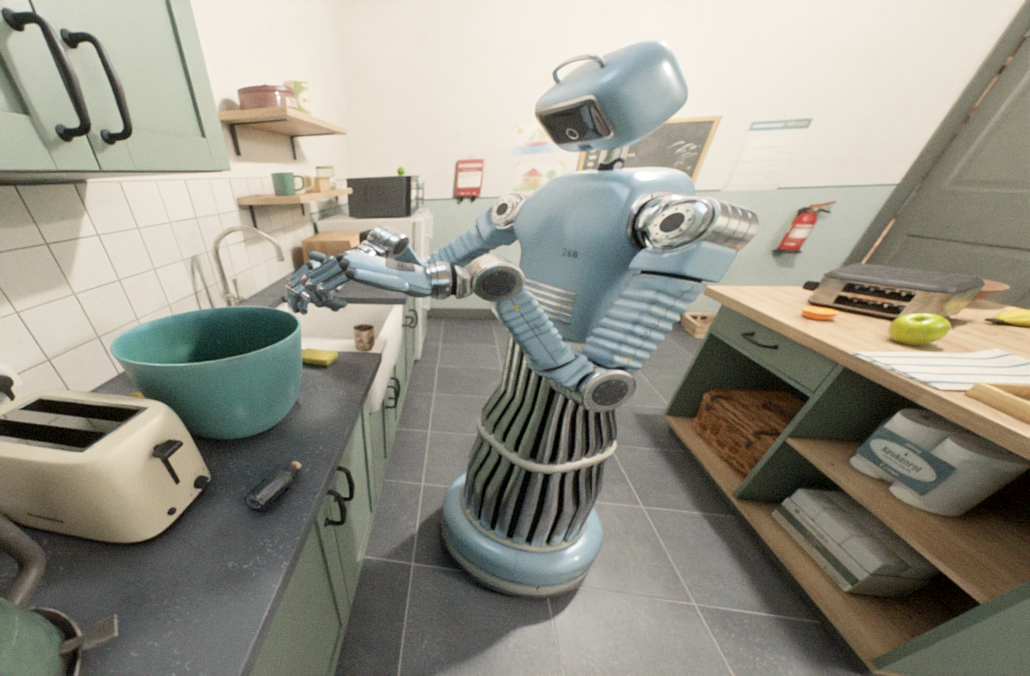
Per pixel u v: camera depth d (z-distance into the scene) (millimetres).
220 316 816
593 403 617
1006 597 722
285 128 1589
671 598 1181
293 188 1446
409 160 2844
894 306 1216
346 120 2760
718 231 514
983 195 2143
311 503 575
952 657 836
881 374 919
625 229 603
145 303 1063
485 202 2919
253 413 655
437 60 2479
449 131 2694
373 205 2174
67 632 407
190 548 512
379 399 1173
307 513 558
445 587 1241
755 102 2327
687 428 1777
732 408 1536
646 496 1546
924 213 2389
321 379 927
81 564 497
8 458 447
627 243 611
